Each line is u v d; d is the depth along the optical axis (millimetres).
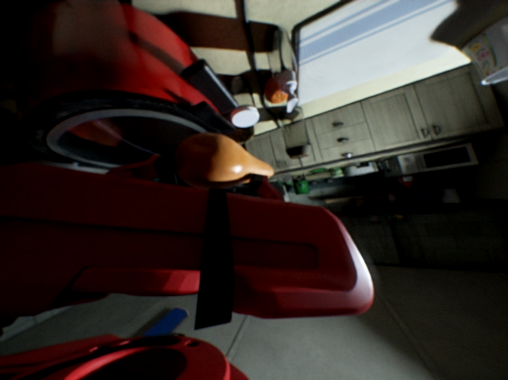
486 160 1263
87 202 63
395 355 877
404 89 1282
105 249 54
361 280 61
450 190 1462
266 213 85
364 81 342
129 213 64
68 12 137
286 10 194
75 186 67
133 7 156
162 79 154
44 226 54
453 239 1586
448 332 964
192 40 214
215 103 216
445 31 247
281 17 200
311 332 1090
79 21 136
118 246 56
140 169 100
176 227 65
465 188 1490
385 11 206
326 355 926
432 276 1518
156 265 52
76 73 132
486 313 1056
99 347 56
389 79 352
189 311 1483
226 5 181
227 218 68
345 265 68
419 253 1703
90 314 1646
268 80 290
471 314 1064
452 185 1449
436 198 1631
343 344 977
